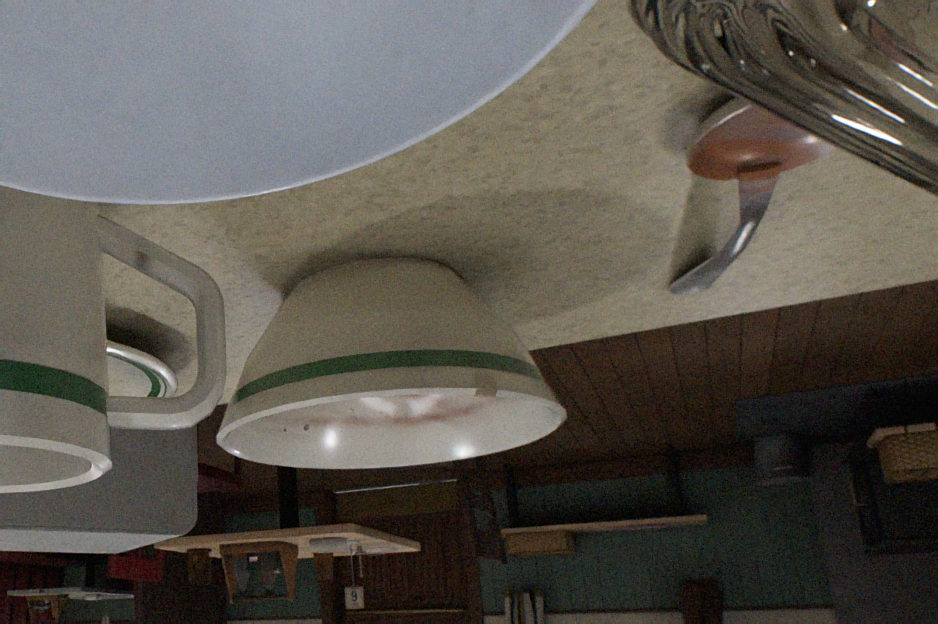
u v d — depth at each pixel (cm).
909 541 388.5
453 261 34.7
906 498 392.8
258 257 34.2
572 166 27.7
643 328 42.5
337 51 15.9
